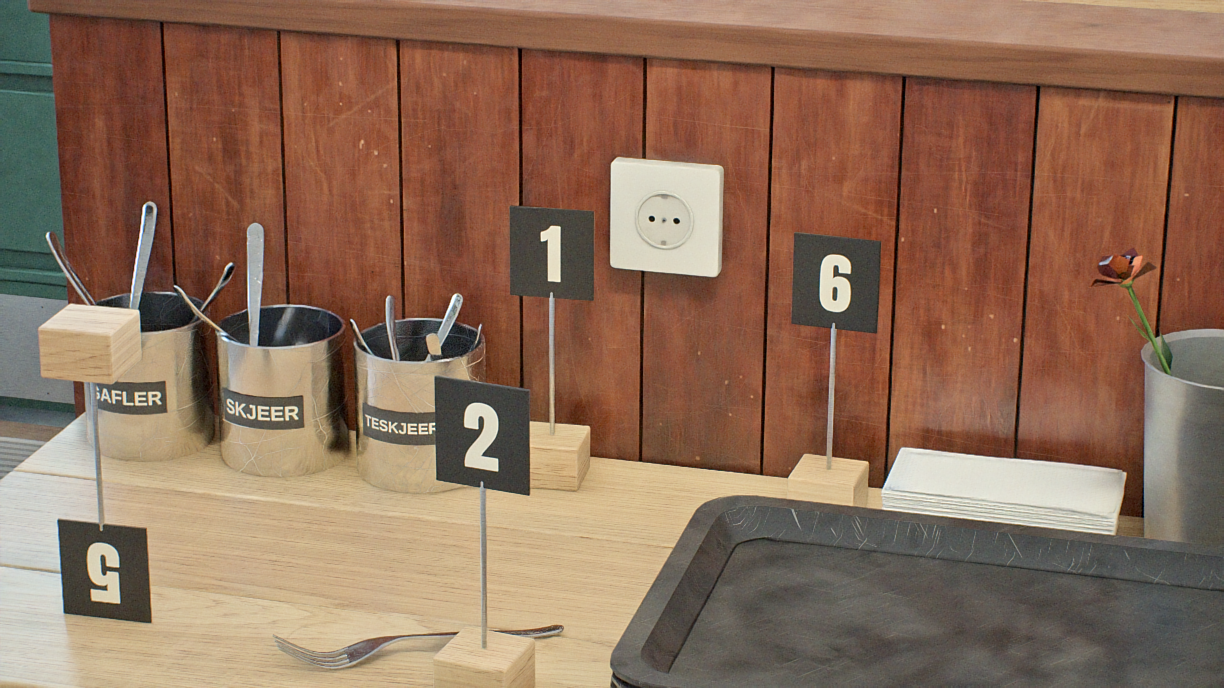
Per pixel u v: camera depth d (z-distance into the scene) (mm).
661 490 2044
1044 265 1965
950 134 1951
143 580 1813
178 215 2137
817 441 2058
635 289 2056
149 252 2134
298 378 2037
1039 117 1930
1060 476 1963
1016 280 1974
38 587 1876
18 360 4584
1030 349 1989
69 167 2149
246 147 2102
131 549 1807
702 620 1780
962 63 1926
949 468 1975
